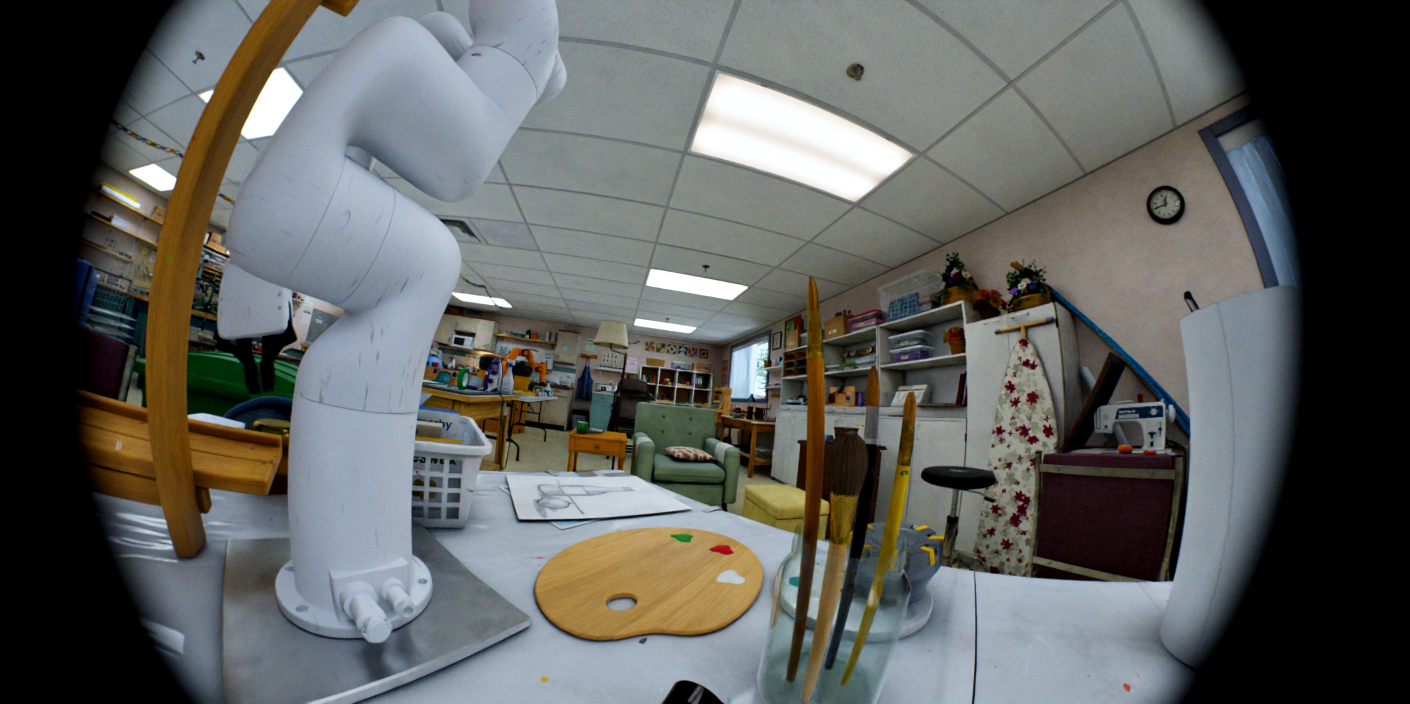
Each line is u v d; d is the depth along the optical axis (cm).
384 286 15.9
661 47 104.6
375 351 15.2
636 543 36.6
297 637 6.7
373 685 7.1
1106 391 77.7
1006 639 13.1
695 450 251.1
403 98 12.7
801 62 103.7
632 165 184.5
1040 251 134.2
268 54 6.6
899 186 165.6
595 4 84.4
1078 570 37.6
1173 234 53.4
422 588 16.0
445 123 16.1
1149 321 68.9
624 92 129.2
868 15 75.9
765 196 202.2
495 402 190.2
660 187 205.7
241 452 12.5
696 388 699.9
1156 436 49.7
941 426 168.2
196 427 9.7
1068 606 13.1
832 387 313.1
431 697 8.7
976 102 94.1
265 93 74.0
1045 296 113.7
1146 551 22.8
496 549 28.6
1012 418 115.1
